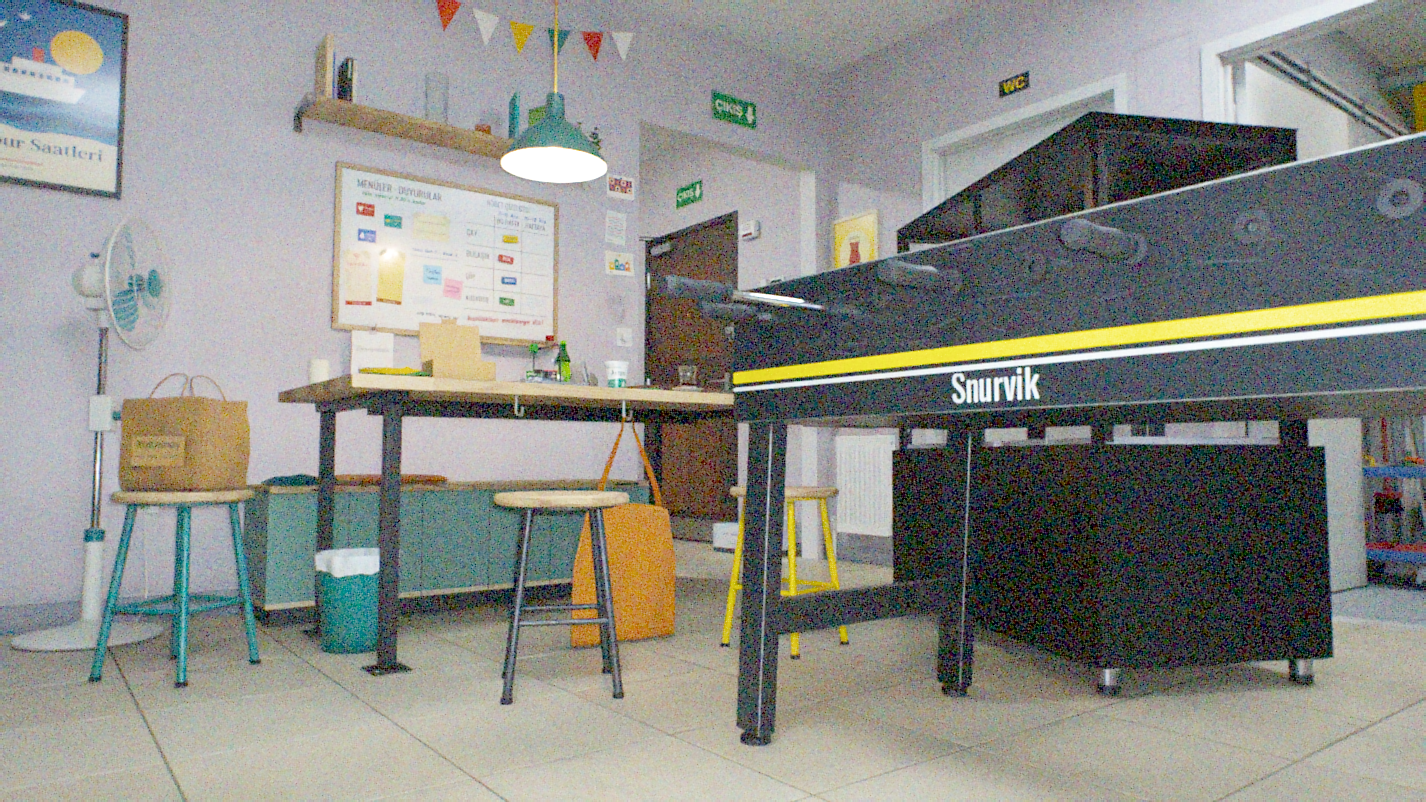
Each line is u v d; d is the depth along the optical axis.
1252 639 2.143
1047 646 2.276
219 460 2.310
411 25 3.692
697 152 6.106
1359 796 1.469
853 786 1.512
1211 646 2.120
